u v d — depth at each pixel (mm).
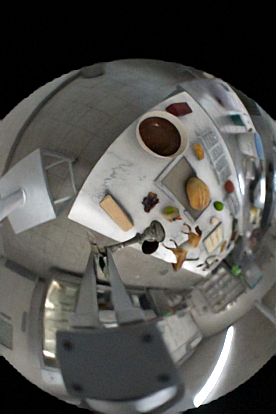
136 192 334
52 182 809
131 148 241
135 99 421
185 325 2995
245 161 305
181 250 414
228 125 162
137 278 2292
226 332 1745
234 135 199
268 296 1127
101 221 361
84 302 68
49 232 1127
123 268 1947
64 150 652
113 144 220
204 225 527
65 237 1255
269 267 1738
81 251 1466
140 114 590
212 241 652
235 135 197
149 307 2331
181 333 2533
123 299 77
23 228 390
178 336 2359
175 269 417
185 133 184
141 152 255
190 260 680
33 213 380
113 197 324
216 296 3391
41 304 778
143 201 355
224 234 672
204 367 616
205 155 287
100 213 343
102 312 1344
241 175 374
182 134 195
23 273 1150
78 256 1504
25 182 269
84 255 1525
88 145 717
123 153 246
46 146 519
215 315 2942
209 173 342
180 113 140
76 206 302
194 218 471
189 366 962
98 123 577
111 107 463
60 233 1196
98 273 1857
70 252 1417
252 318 1109
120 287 87
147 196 349
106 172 269
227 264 2234
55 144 559
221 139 231
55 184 838
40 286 1386
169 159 285
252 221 808
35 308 976
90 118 503
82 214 325
